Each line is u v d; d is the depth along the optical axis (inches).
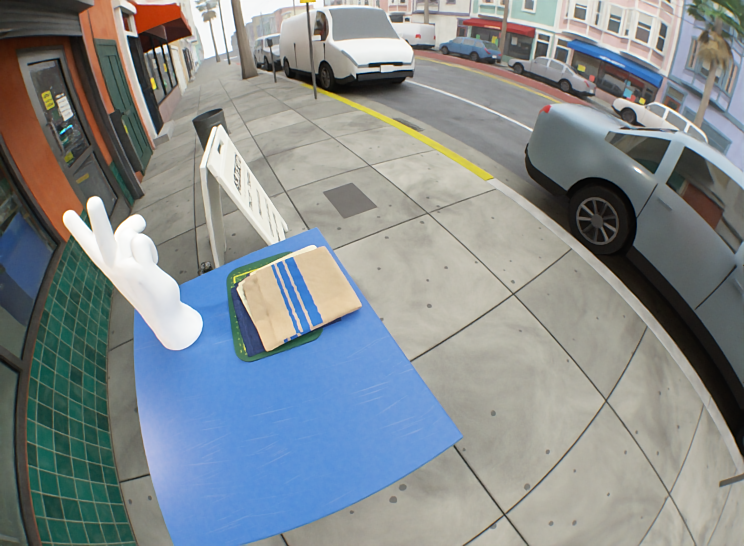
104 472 28.40
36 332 26.74
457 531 30.91
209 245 75.74
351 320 14.74
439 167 102.68
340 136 124.43
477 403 46.36
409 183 94.28
